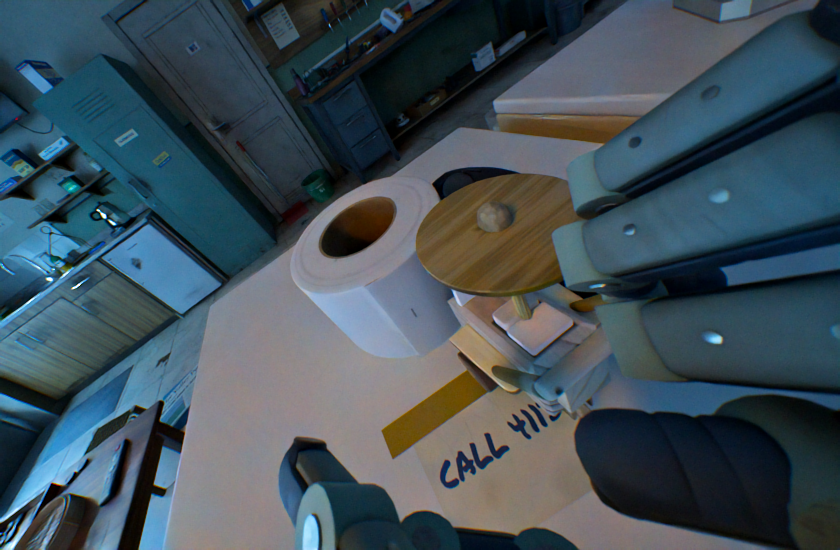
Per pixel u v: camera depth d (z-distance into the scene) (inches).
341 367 11.14
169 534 9.89
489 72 115.25
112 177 95.07
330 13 95.21
